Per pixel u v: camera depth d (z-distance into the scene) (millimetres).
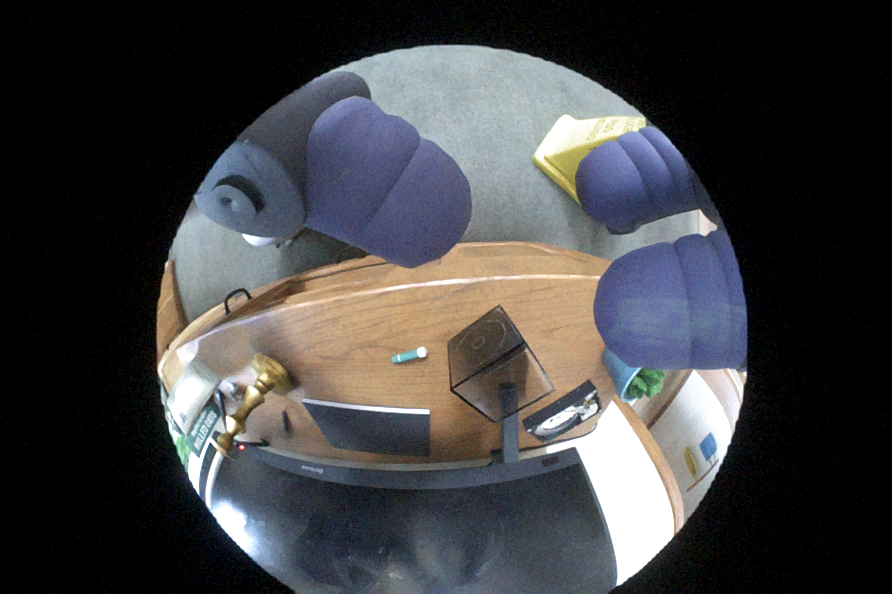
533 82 245
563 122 342
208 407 268
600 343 242
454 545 166
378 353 229
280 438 374
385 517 199
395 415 284
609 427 440
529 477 238
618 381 202
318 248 614
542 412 311
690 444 1071
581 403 310
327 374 245
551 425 328
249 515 127
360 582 104
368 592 91
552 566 117
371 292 187
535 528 172
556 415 314
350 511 201
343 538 161
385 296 189
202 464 143
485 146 459
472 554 154
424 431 313
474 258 308
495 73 237
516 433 264
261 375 213
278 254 593
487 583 114
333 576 100
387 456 396
